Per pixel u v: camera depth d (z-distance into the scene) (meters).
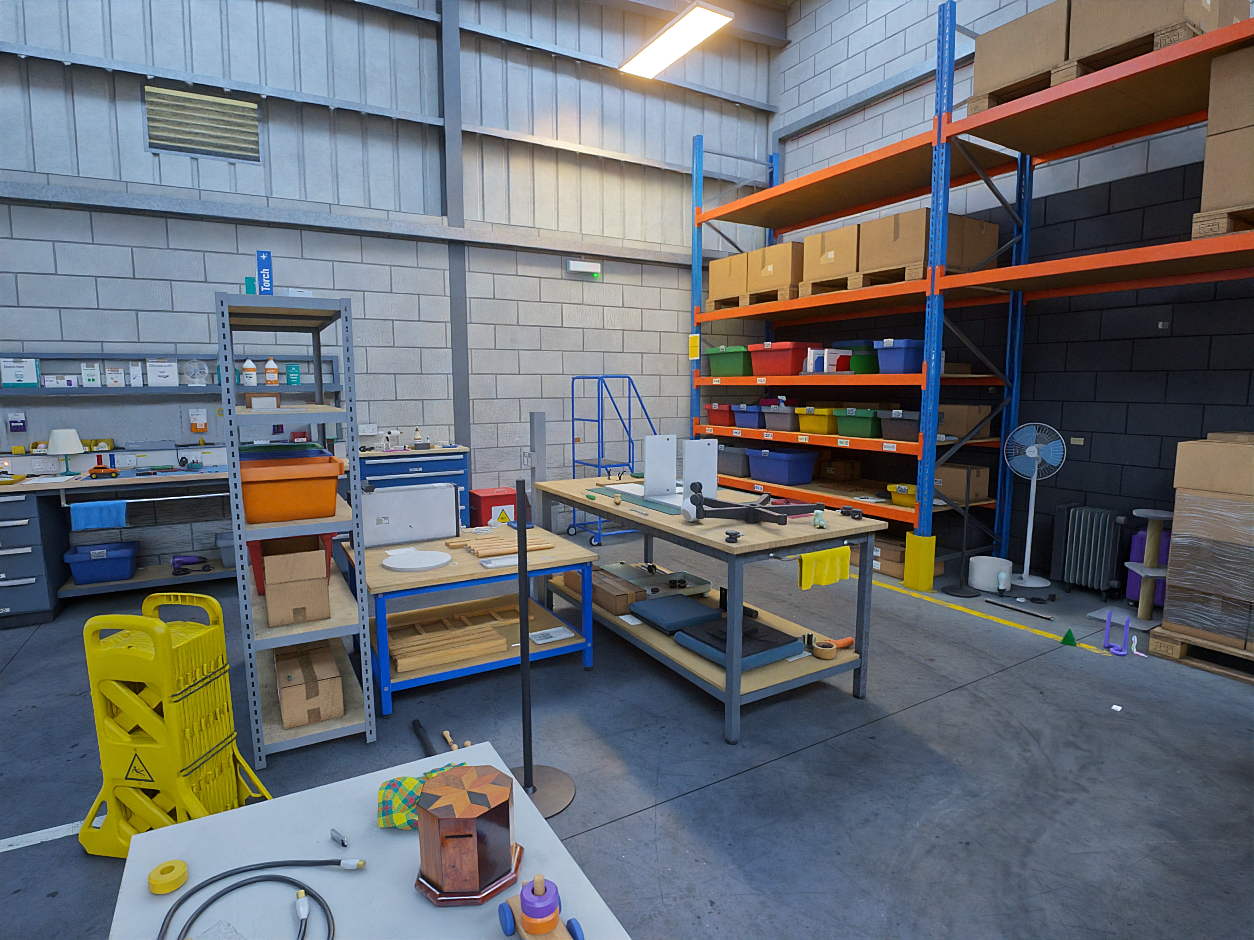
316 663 2.823
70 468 4.379
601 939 0.726
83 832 2.006
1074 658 3.505
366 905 0.773
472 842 0.766
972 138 5.453
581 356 6.455
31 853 2.014
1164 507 4.463
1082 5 3.627
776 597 4.583
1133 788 2.350
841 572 2.778
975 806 2.272
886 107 6.147
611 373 6.643
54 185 4.321
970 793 2.347
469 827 0.763
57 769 2.477
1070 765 2.507
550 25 6.119
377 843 0.882
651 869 1.991
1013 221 5.217
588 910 0.768
